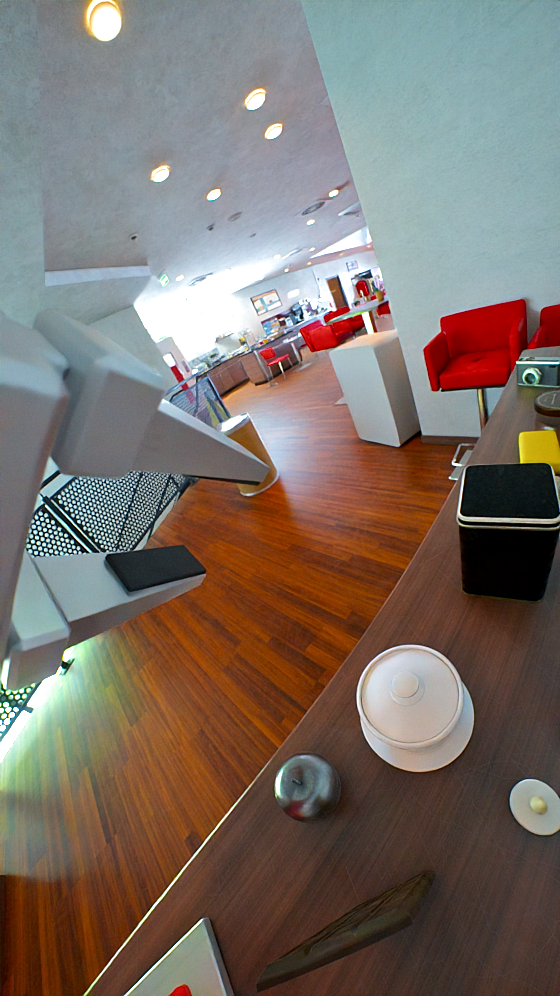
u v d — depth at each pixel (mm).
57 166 1310
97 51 872
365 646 368
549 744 212
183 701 1429
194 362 8424
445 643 326
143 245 2815
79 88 977
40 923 819
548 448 439
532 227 1058
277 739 1120
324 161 2688
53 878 932
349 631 1391
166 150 1618
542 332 1140
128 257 2901
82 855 974
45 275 2238
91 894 856
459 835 194
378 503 2016
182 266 4128
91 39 822
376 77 973
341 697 330
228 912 204
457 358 1547
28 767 1421
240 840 247
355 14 854
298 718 1159
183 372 6147
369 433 2644
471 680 283
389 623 379
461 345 1561
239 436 2526
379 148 1168
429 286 1523
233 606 1836
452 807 210
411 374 2013
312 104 1734
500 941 142
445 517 473
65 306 2876
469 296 1429
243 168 2243
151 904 788
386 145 1144
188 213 2618
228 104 1453
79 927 783
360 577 1613
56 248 2023
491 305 1355
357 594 1537
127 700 1562
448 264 1380
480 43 754
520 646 284
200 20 922
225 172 2188
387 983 146
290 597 1710
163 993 166
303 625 1526
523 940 139
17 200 1244
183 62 1077
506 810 193
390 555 1639
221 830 259
